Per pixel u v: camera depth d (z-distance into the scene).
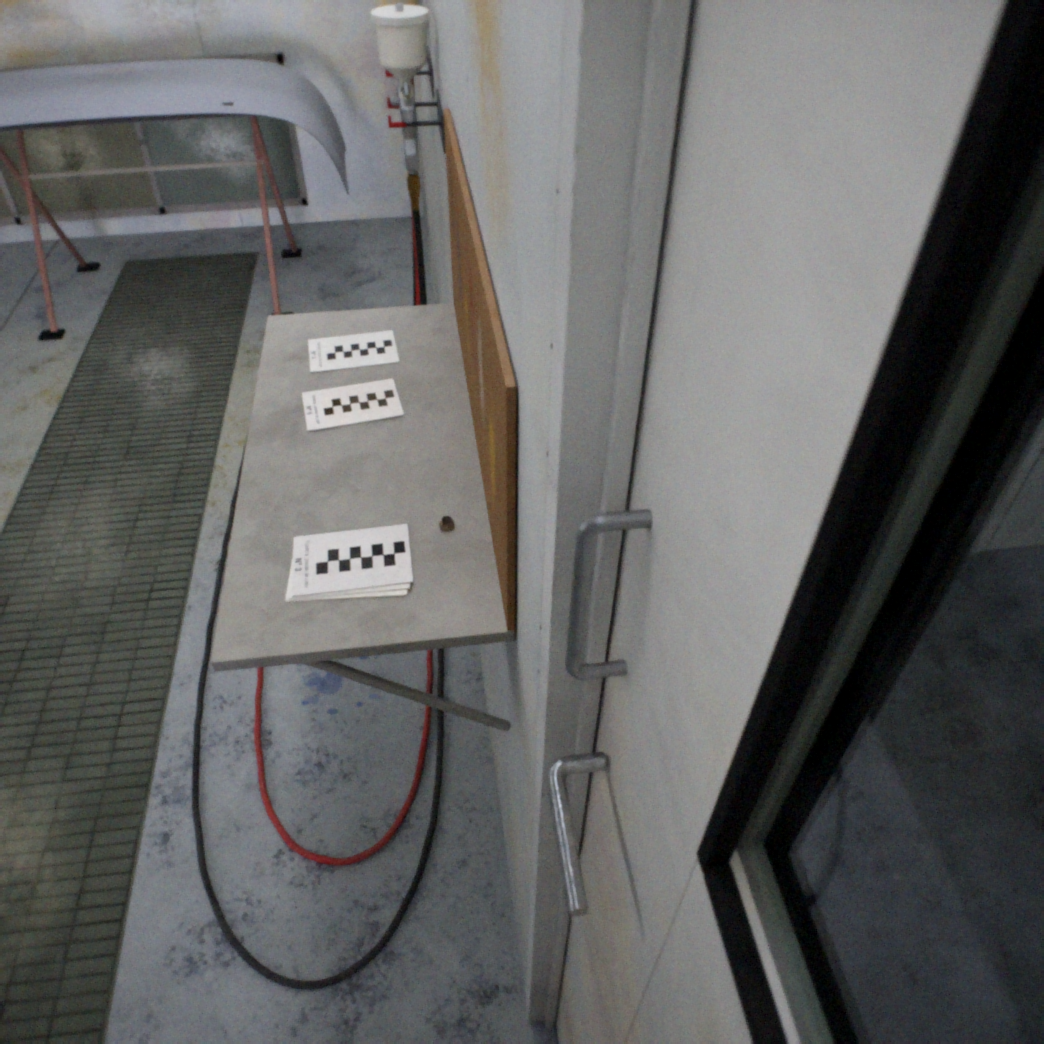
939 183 0.204
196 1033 1.476
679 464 0.445
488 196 0.837
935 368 0.224
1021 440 0.249
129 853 1.721
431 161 2.330
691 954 0.509
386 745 1.921
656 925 0.599
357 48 3.508
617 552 0.596
